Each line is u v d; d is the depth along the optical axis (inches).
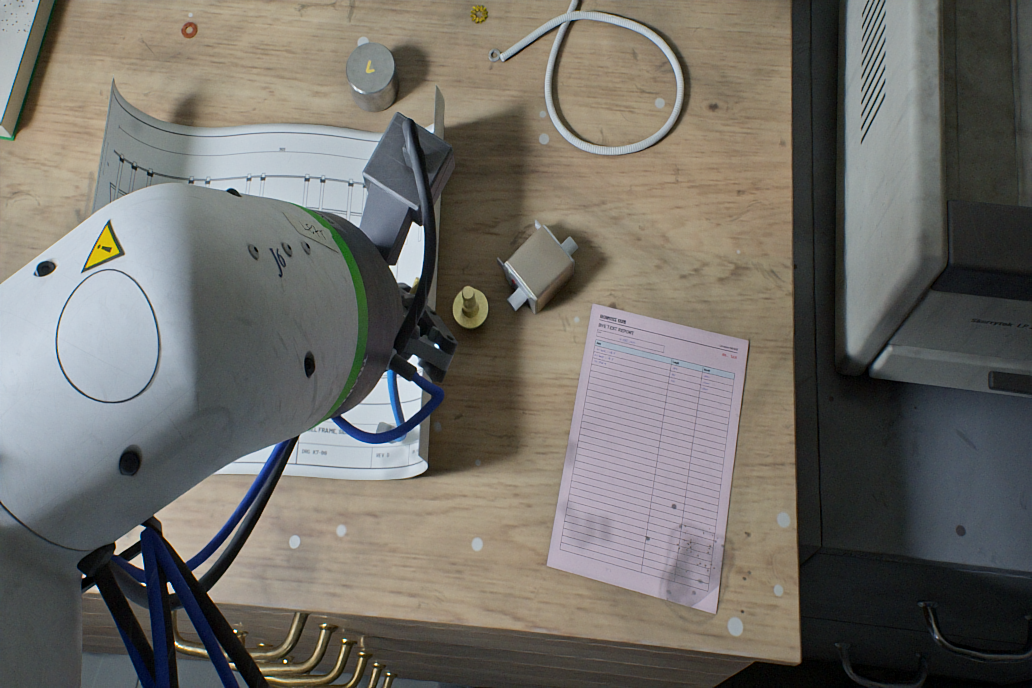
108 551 17.37
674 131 39.15
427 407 22.32
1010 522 37.72
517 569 34.13
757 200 38.12
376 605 33.91
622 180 38.56
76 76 40.65
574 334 36.68
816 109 43.28
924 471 38.37
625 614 33.58
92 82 40.54
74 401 15.32
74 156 39.54
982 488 38.13
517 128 39.41
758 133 39.00
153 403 15.31
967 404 39.12
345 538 34.63
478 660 47.68
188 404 15.38
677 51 40.25
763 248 37.51
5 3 40.51
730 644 33.20
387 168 23.89
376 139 39.39
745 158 38.69
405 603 33.90
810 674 62.88
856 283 37.15
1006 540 37.53
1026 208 31.52
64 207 38.87
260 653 36.49
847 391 39.41
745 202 38.11
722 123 39.19
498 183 38.69
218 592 34.22
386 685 57.66
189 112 40.02
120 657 64.46
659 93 39.69
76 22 41.42
